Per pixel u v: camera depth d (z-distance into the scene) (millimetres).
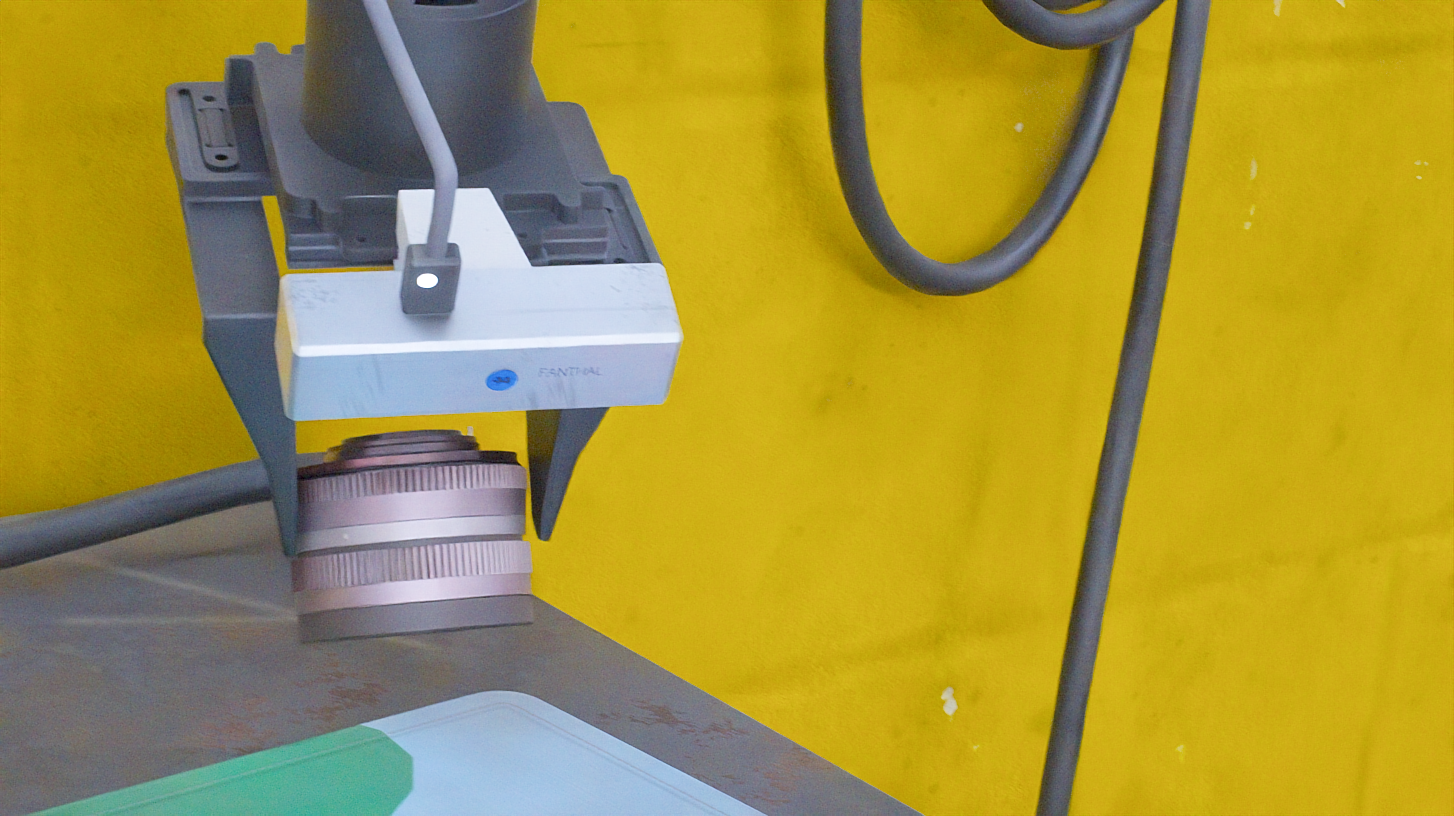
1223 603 1323
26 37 868
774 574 1133
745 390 1096
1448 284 1366
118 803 694
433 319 625
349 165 688
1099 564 1088
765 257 1083
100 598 831
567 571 1064
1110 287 1213
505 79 683
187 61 905
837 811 724
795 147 1078
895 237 1063
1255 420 1301
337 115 683
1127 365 1076
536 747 746
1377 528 1384
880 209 1052
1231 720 1352
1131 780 1316
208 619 821
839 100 1022
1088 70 1167
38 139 880
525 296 635
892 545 1171
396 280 630
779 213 1082
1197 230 1238
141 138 902
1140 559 1276
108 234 904
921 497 1174
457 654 809
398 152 682
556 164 702
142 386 927
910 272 1078
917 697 1207
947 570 1197
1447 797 1490
